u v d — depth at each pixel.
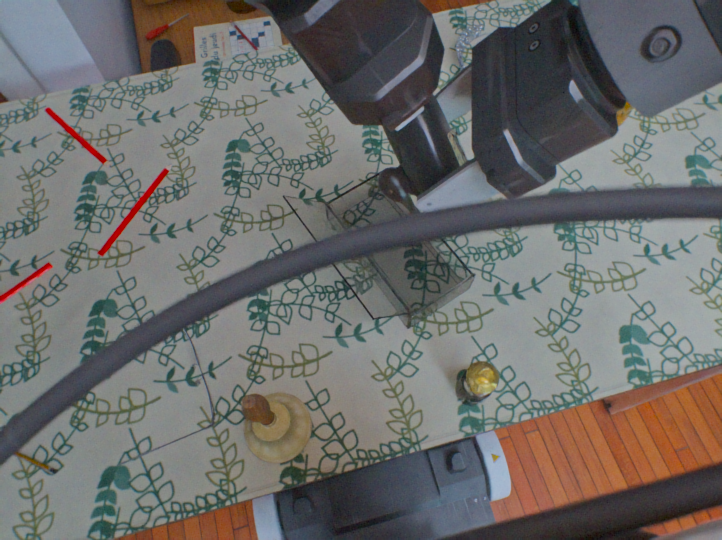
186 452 0.607
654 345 0.649
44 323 0.680
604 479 1.318
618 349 0.648
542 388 0.630
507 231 0.723
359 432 0.613
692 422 1.372
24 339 0.671
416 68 0.212
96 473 0.600
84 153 0.797
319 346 0.658
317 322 0.672
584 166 0.766
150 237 0.731
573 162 0.770
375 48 0.215
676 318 0.664
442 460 1.144
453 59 0.863
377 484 1.145
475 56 0.334
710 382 1.415
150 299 0.691
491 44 0.325
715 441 1.350
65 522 0.579
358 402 0.627
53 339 0.670
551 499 1.301
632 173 0.759
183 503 0.584
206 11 1.282
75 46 0.876
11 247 0.729
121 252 0.722
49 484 0.596
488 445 1.168
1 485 0.596
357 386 0.636
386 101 0.219
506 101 0.295
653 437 1.358
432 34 0.215
